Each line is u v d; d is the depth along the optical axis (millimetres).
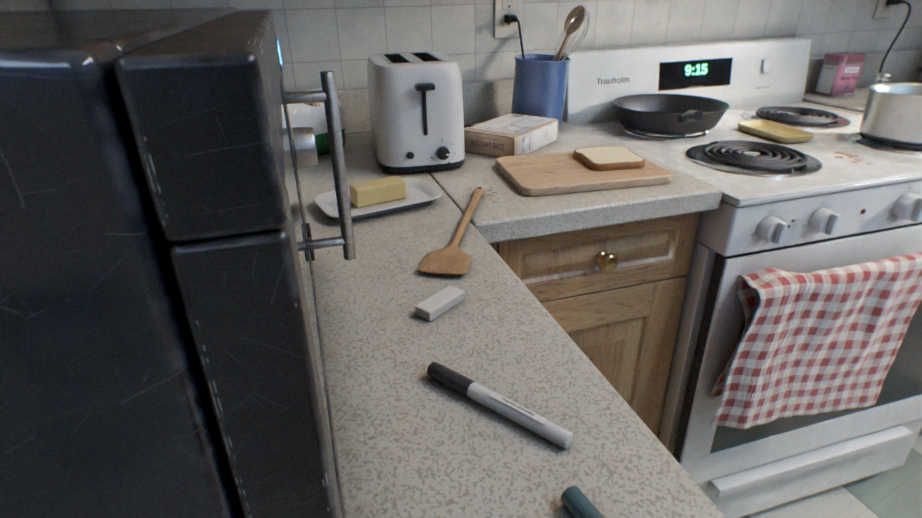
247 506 168
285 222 135
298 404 157
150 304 132
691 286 997
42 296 124
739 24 1476
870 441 1276
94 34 145
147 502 156
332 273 637
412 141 951
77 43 115
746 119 1373
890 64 1678
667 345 1056
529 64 1178
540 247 867
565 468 370
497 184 920
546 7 1301
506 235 791
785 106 1449
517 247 854
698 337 1022
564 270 911
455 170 998
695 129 1186
